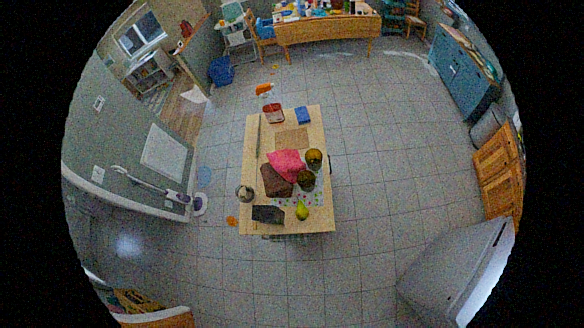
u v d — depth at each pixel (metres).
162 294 1.549
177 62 2.957
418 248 1.360
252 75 2.587
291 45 2.760
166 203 1.553
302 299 1.388
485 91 1.089
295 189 0.844
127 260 1.785
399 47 2.388
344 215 1.616
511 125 0.675
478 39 0.910
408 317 1.114
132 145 1.187
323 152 0.897
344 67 2.334
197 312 1.436
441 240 1.176
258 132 1.012
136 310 1.059
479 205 1.321
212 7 2.211
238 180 1.938
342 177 1.754
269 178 0.823
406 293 1.021
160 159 1.527
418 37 2.480
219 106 2.448
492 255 0.446
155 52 2.544
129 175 1.048
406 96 1.986
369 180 1.694
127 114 1.112
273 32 2.120
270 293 1.450
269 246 1.624
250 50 2.923
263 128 1.016
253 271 1.553
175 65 2.929
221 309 1.434
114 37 1.739
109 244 1.945
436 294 0.686
